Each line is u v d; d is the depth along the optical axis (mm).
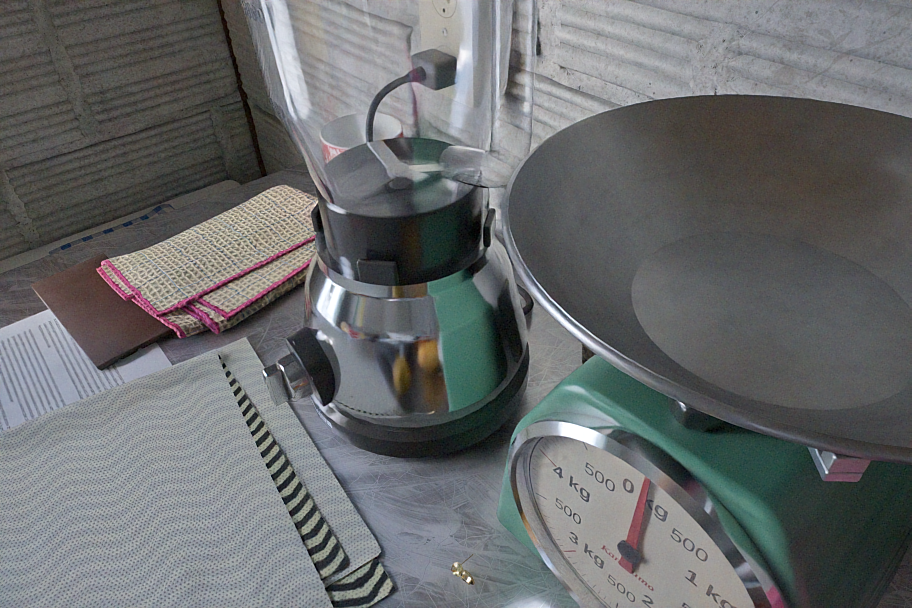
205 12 972
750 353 247
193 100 1023
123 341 544
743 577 235
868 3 327
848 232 296
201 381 509
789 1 353
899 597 367
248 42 961
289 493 429
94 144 967
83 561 395
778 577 237
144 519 416
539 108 544
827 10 341
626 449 256
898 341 250
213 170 1101
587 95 497
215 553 396
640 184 312
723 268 289
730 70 398
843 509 250
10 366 535
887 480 274
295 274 602
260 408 488
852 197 300
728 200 315
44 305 597
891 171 296
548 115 537
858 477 211
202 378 511
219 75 1031
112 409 487
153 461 451
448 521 413
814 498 238
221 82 1038
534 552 386
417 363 394
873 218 293
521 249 230
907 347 247
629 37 443
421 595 376
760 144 320
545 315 563
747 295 274
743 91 396
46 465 451
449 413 417
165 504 424
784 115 317
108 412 485
